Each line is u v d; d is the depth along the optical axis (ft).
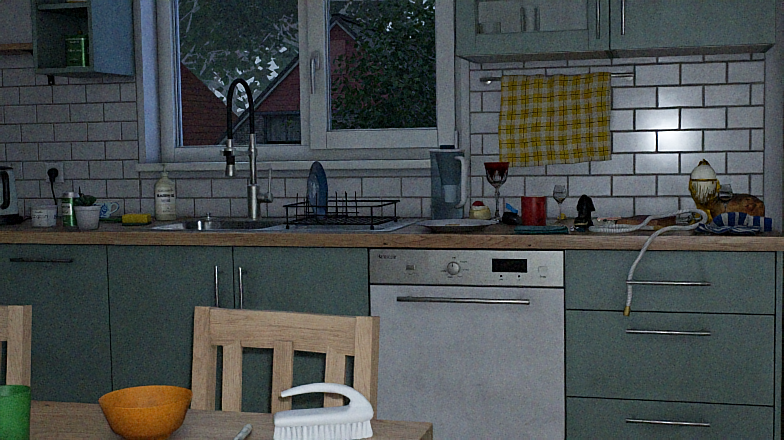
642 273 9.617
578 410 9.876
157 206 12.477
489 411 10.106
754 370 9.425
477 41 10.701
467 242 9.972
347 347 6.314
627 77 11.379
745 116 11.118
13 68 13.426
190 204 12.913
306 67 12.820
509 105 11.541
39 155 13.420
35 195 13.482
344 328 6.314
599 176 11.574
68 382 11.322
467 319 10.090
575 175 11.648
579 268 9.766
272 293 10.606
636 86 11.396
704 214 10.013
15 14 13.366
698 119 11.246
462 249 10.043
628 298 9.560
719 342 9.486
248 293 10.676
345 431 4.948
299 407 10.629
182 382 10.957
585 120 11.368
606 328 9.745
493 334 10.034
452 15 12.218
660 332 9.476
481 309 10.045
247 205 12.713
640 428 9.736
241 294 10.544
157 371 11.024
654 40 10.240
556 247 9.751
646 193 11.453
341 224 10.879
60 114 13.291
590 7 10.375
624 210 11.530
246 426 5.066
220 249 10.719
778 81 11.019
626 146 11.469
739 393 9.475
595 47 10.394
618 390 9.762
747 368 9.439
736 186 11.198
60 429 5.226
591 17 10.381
